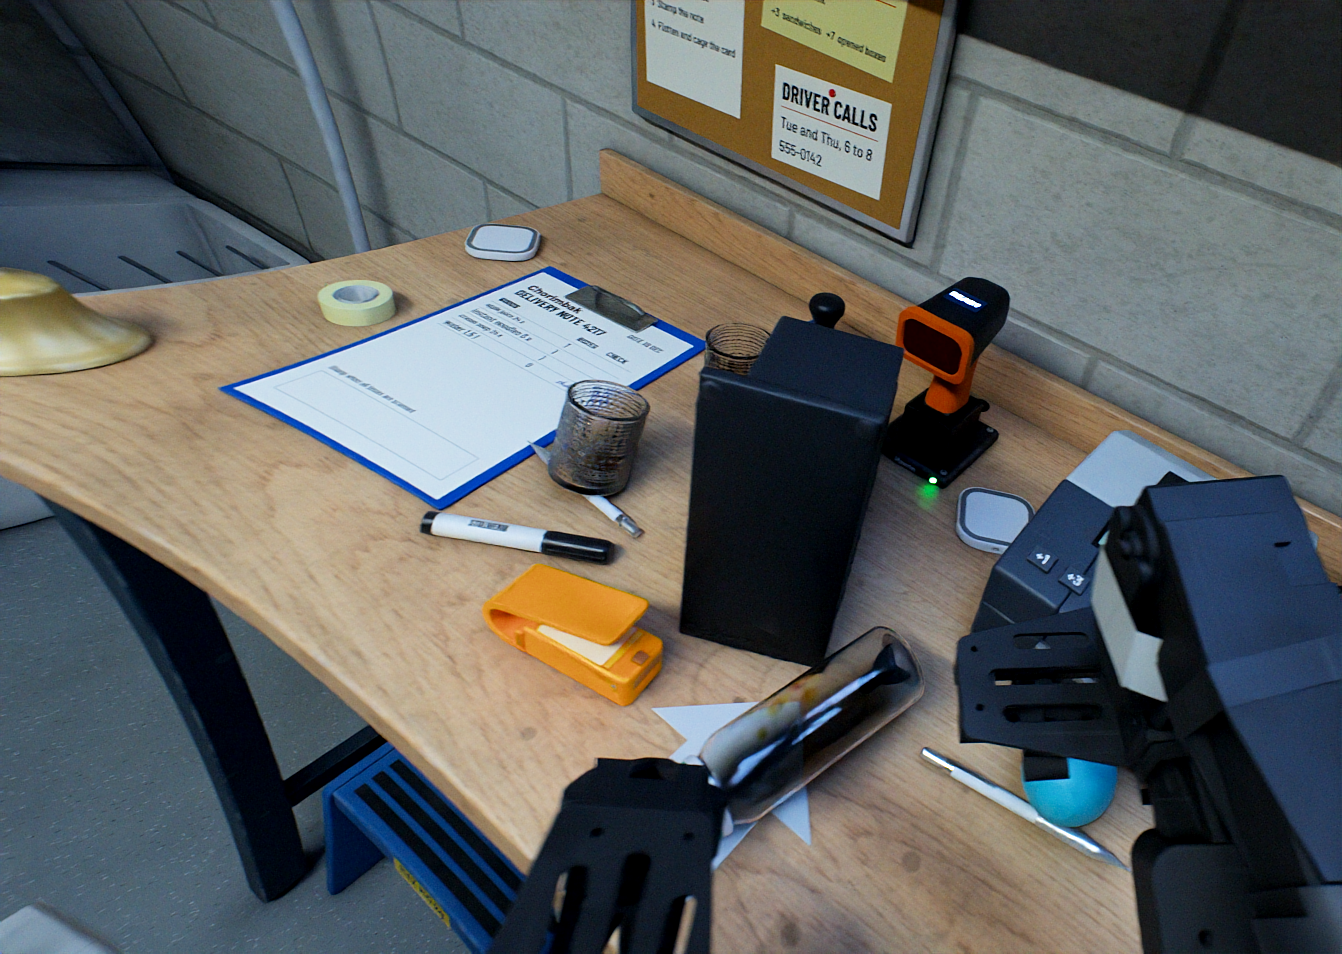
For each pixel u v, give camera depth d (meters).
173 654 0.915
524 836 0.469
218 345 0.743
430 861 1.058
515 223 1.010
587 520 0.658
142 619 0.878
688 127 0.982
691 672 0.567
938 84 0.781
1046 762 0.352
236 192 1.786
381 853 1.251
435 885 1.042
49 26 1.738
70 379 0.690
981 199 0.825
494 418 0.724
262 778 1.083
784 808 0.505
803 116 0.881
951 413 0.771
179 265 1.838
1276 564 0.237
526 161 1.217
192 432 0.662
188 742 1.363
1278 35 0.630
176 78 1.666
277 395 0.699
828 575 0.530
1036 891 0.496
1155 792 0.285
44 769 1.343
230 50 1.525
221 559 0.579
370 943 1.193
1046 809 0.501
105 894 1.239
